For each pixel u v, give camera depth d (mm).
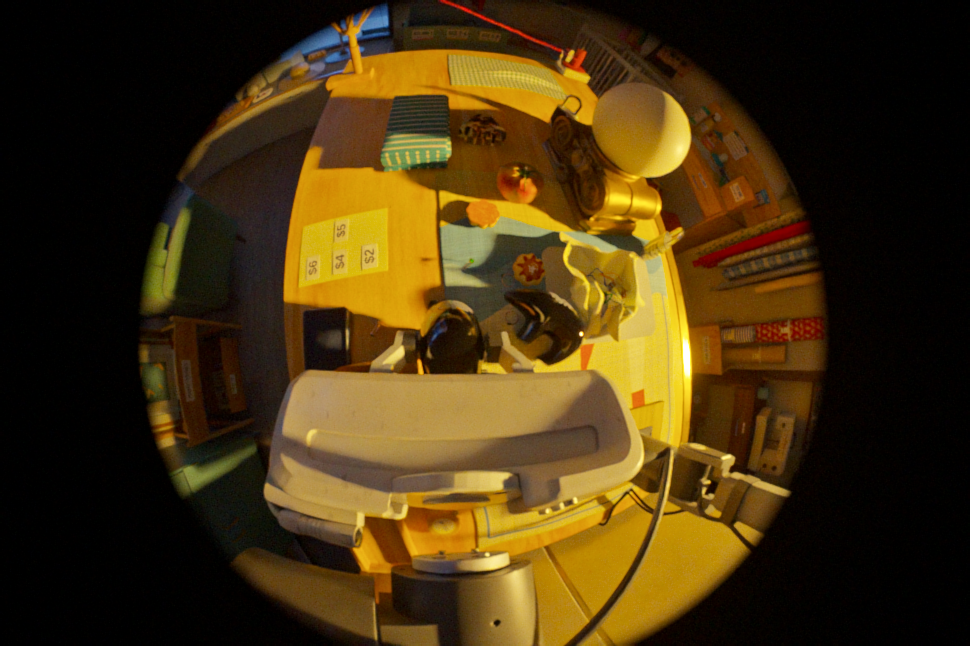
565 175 306
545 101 360
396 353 143
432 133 260
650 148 176
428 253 294
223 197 886
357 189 279
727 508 112
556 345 284
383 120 290
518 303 273
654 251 324
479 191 311
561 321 264
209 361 813
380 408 101
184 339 480
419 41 701
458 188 306
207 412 778
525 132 339
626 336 338
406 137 252
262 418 939
